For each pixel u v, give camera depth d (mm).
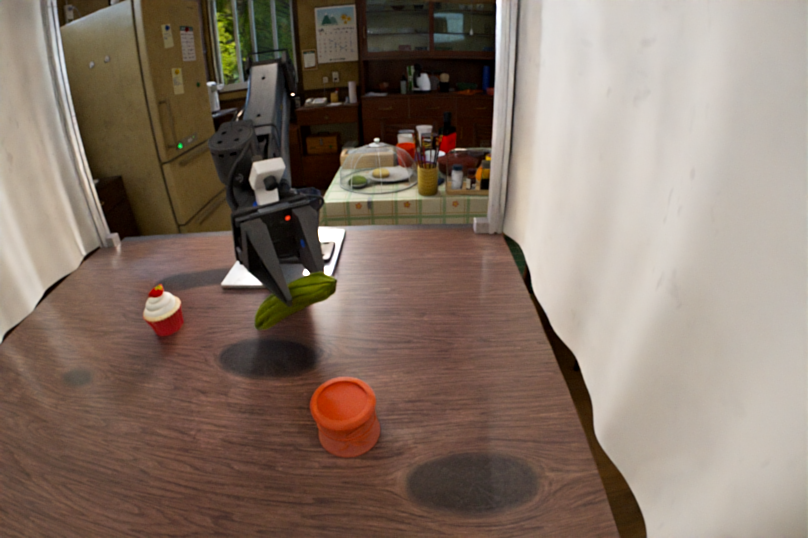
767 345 178
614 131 359
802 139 140
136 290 649
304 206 458
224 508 315
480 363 499
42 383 420
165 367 481
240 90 3475
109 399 418
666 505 262
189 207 2062
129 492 309
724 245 212
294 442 393
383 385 469
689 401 252
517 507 324
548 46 515
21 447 317
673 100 257
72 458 327
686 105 240
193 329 556
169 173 1847
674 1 224
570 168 470
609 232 398
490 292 637
